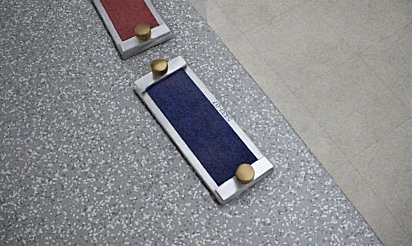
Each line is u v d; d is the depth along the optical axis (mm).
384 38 1648
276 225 441
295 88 1558
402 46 1629
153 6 566
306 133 1478
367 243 428
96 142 490
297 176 464
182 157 478
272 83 1570
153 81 504
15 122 505
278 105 1529
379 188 1380
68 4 585
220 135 478
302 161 472
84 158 481
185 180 467
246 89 514
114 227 446
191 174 469
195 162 467
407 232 1310
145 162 477
